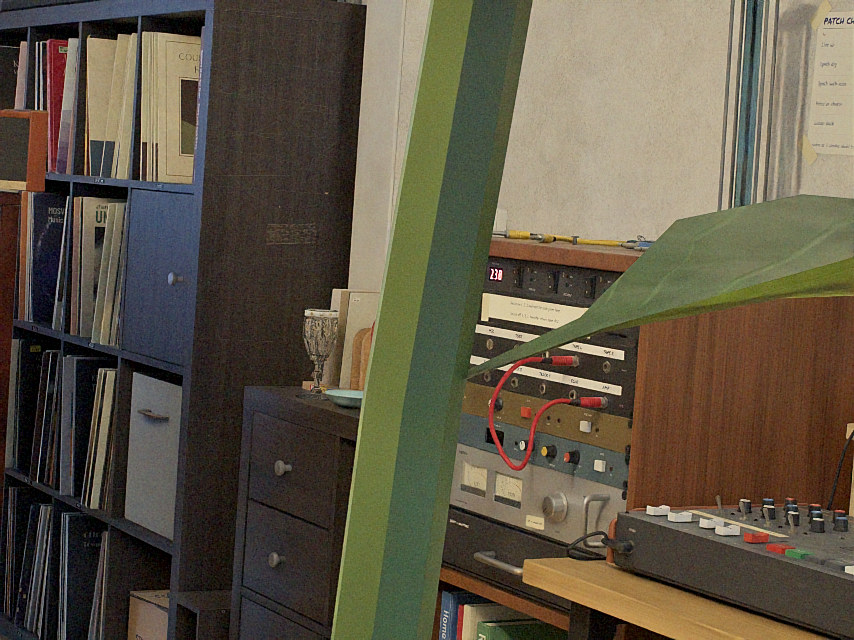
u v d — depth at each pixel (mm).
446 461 255
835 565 2065
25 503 4974
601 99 3551
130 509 4338
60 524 4693
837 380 2621
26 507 4976
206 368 4033
